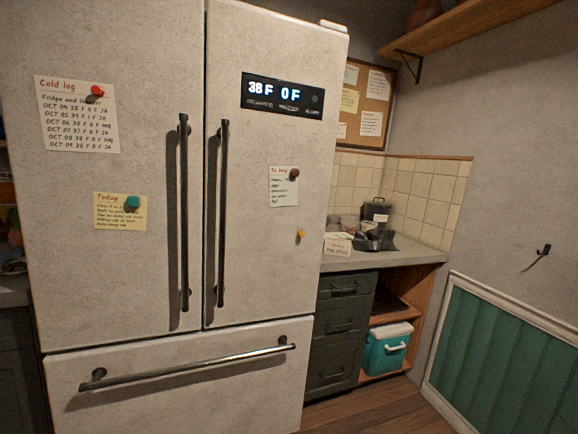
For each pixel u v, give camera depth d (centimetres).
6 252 96.2
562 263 99.1
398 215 177.5
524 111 110.5
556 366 99.9
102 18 60.3
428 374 154.0
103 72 62.8
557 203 100.4
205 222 81.0
